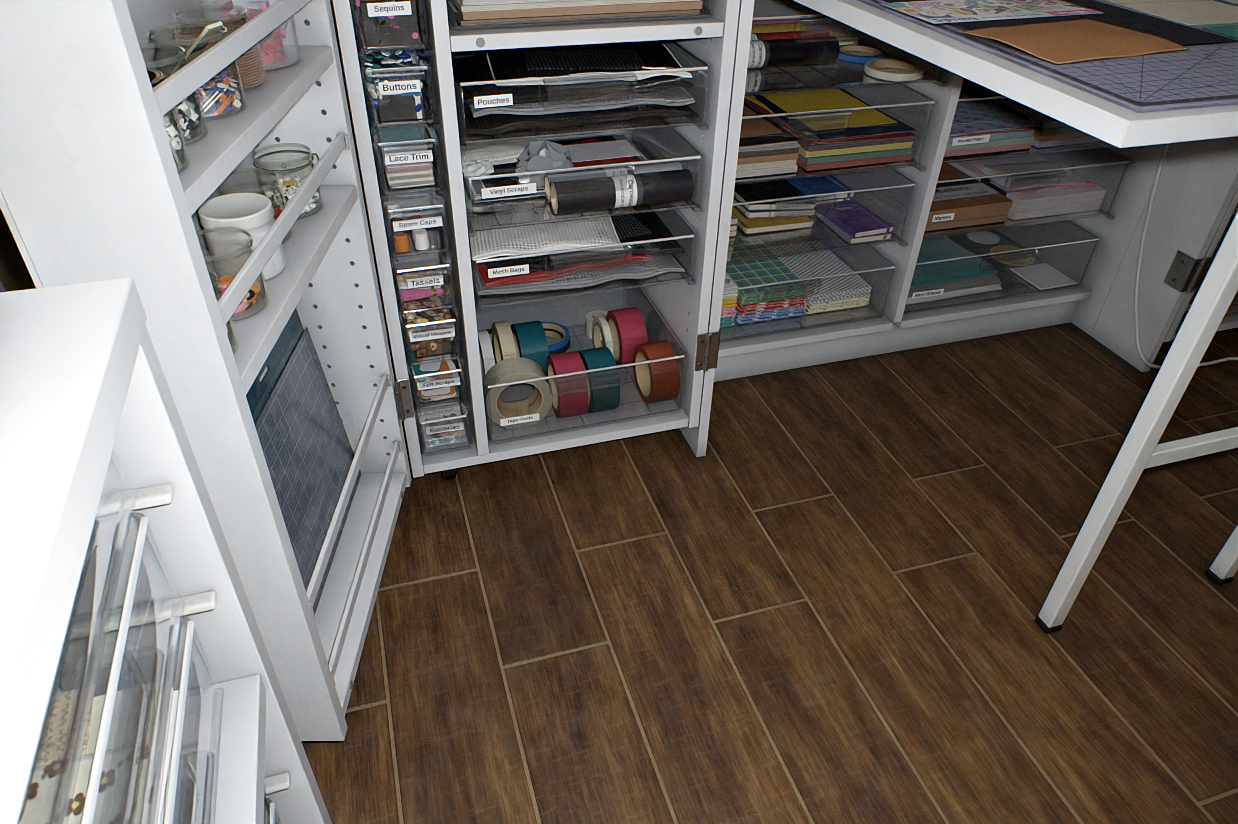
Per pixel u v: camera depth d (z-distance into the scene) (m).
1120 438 1.566
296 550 1.035
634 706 1.093
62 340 0.386
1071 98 0.695
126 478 0.479
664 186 1.199
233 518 0.751
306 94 0.952
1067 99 0.700
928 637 1.190
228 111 0.735
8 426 0.335
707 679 1.127
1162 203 1.638
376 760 1.024
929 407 1.634
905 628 1.202
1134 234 1.710
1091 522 1.082
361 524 1.204
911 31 0.875
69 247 0.590
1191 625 1.216
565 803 0.986
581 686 1.114
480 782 1.005
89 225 0.580
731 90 1.117
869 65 1.458
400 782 1.003
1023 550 1.330
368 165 1.028
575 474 1.454
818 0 1.031
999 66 0.767
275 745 0.654
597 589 1.249
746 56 1.091
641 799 0.992
